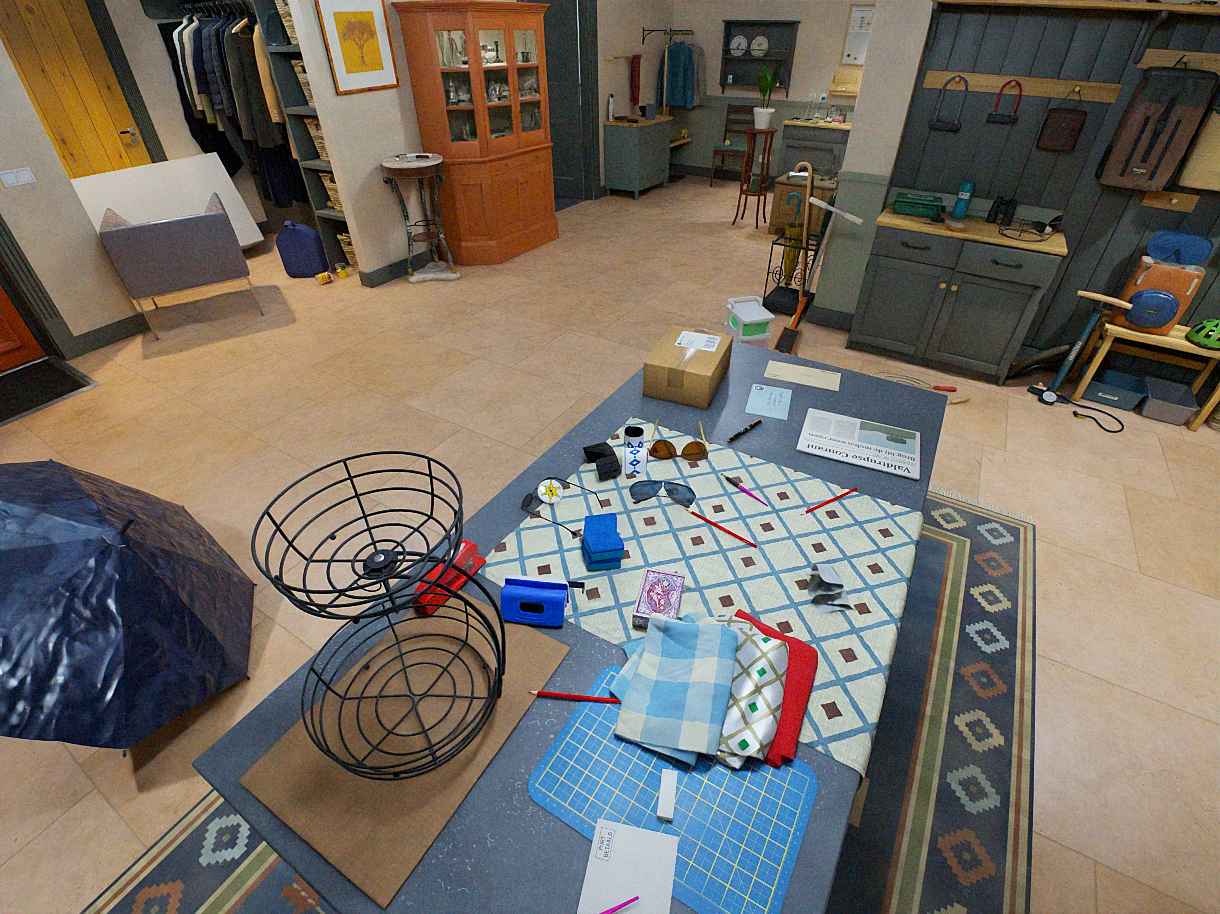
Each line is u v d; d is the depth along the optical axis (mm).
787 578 1066
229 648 1683
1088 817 1404
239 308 4012
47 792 1433
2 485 1478
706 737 785
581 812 743
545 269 4625
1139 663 1759
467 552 1037
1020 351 3336
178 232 3370
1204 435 2784
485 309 3974
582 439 1422
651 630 928
